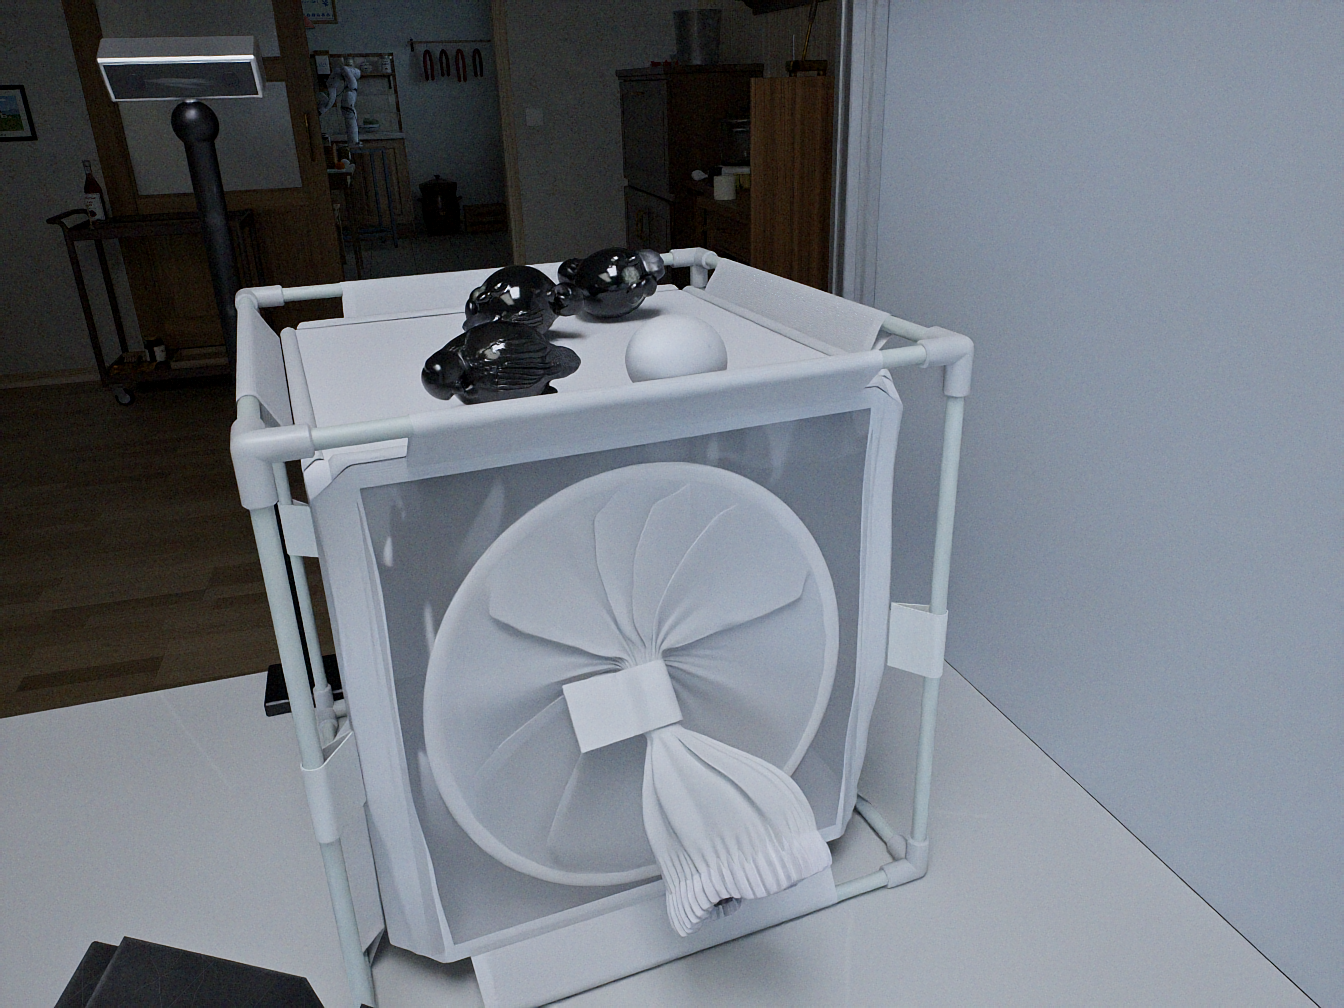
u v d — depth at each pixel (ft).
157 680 7.539
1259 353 1.574
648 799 1.470
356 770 1.453
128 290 15.317
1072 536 2.074
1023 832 2.040
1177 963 1.732
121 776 2.289
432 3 28.646
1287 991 1.673
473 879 1.828
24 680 7.591
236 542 9.824
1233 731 1.734
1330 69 1.396
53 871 2.013
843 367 1.450
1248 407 1.608
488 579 1.430
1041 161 2.000
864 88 2.526
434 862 1.872
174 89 2.010
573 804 1.588
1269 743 1.664
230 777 2.275
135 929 1.867
